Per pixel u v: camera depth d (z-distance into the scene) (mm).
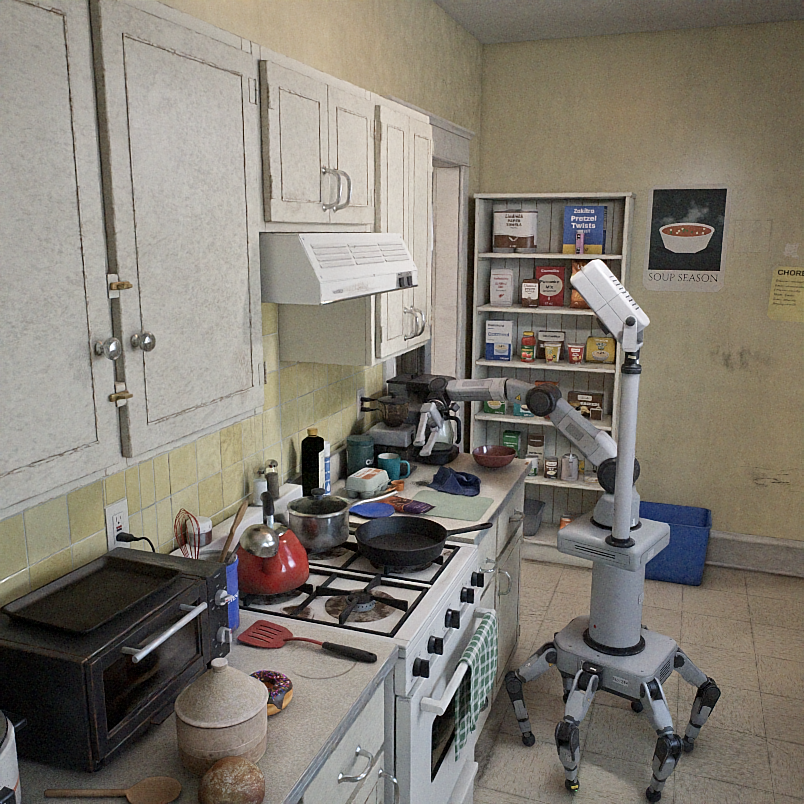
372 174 2127
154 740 1375
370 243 1931
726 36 3829
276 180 1650
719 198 3975
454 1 3436
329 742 1383
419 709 1794
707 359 4144
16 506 1091
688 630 3614
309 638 1720
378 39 2904
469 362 4456
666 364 4220
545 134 4205
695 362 4167
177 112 1325
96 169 1158
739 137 3893
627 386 2334
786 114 3805
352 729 1543
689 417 4232
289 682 1471
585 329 4291
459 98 3902
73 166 1116
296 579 1927
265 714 1332
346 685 1543
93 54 1163
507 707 3024
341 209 1960
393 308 2352
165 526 1907
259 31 2141
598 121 4102
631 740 2831
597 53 4041
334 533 2179
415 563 2064
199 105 1381
